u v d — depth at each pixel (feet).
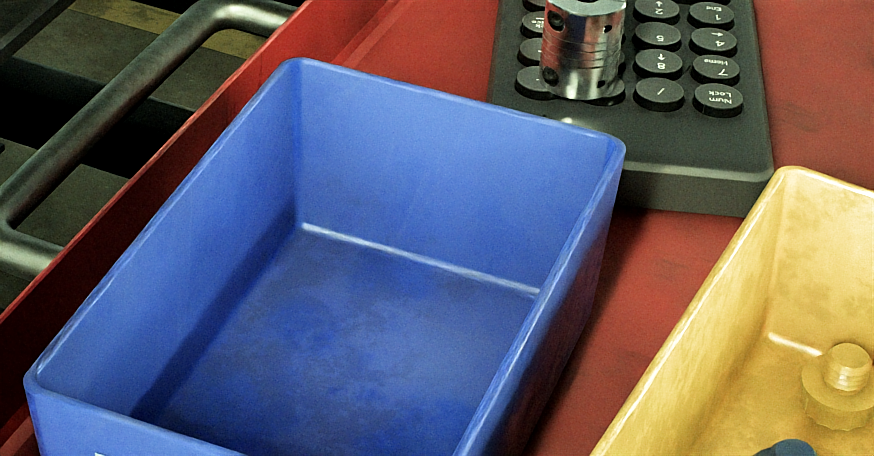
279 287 1.718
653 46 2.009
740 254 1.513
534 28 2.019
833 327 1.654
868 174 1.934
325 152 1.730
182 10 3.563
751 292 1.597
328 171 1.741
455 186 1.697
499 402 1.365
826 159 1.951
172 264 1.531
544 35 1.888
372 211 1.748
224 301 1.657
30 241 1.630
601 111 1.903
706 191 1.835
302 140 1.731
